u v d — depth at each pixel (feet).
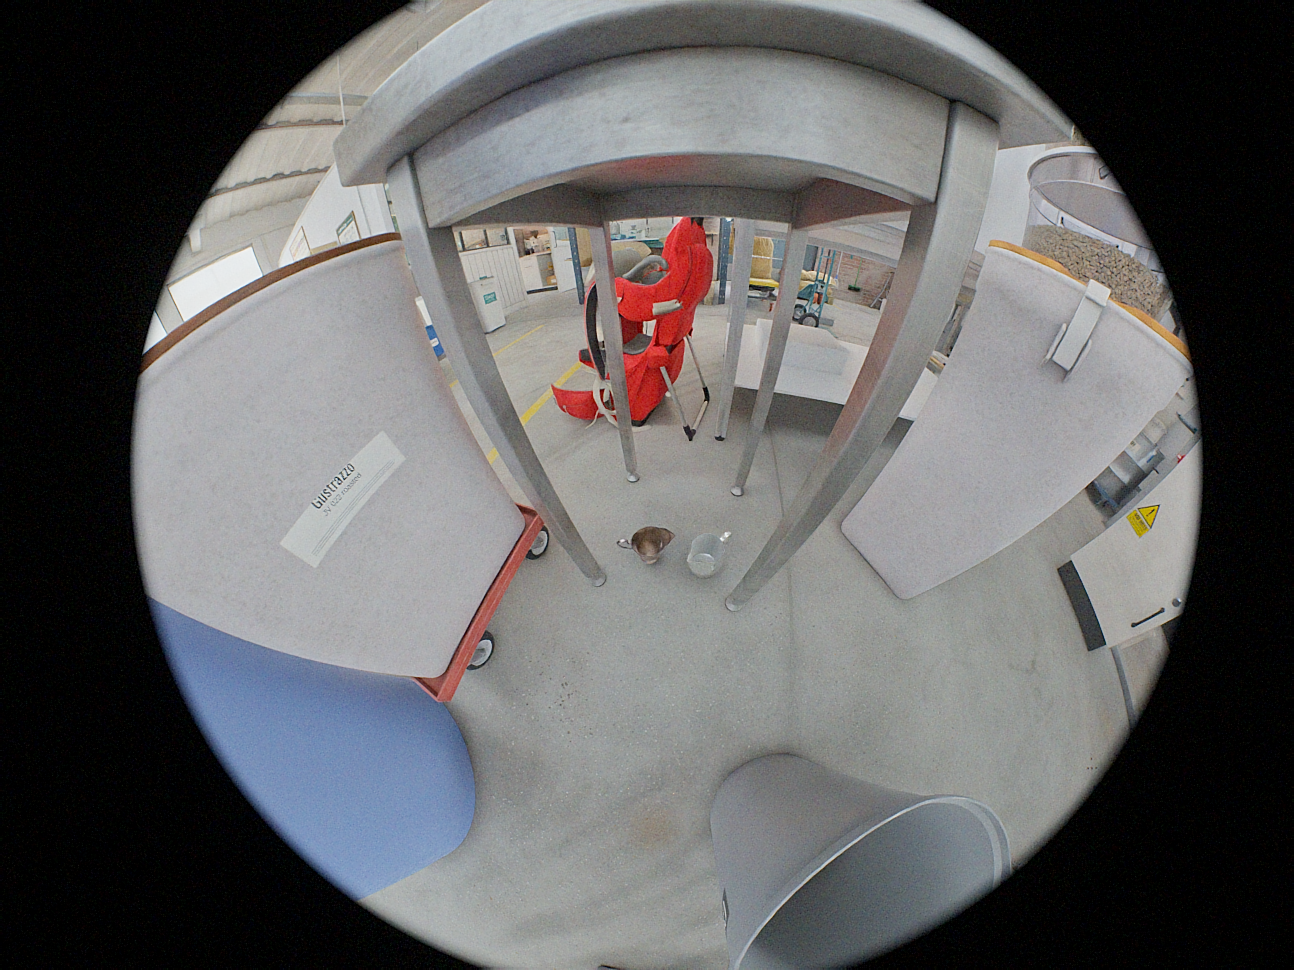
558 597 1.844
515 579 1.930
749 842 0.366
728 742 1.118
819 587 1.826
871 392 0.450
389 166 0.178
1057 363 0.371
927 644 1.309
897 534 1.565
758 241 7.614
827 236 2.533
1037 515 0.598
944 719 0.851
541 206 0.642
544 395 4.107
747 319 7.453
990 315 0.613
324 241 3.234
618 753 1.081
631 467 2.543
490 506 1.349
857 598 1.713
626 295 2.099
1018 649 0.927
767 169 0.577
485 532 1.328
